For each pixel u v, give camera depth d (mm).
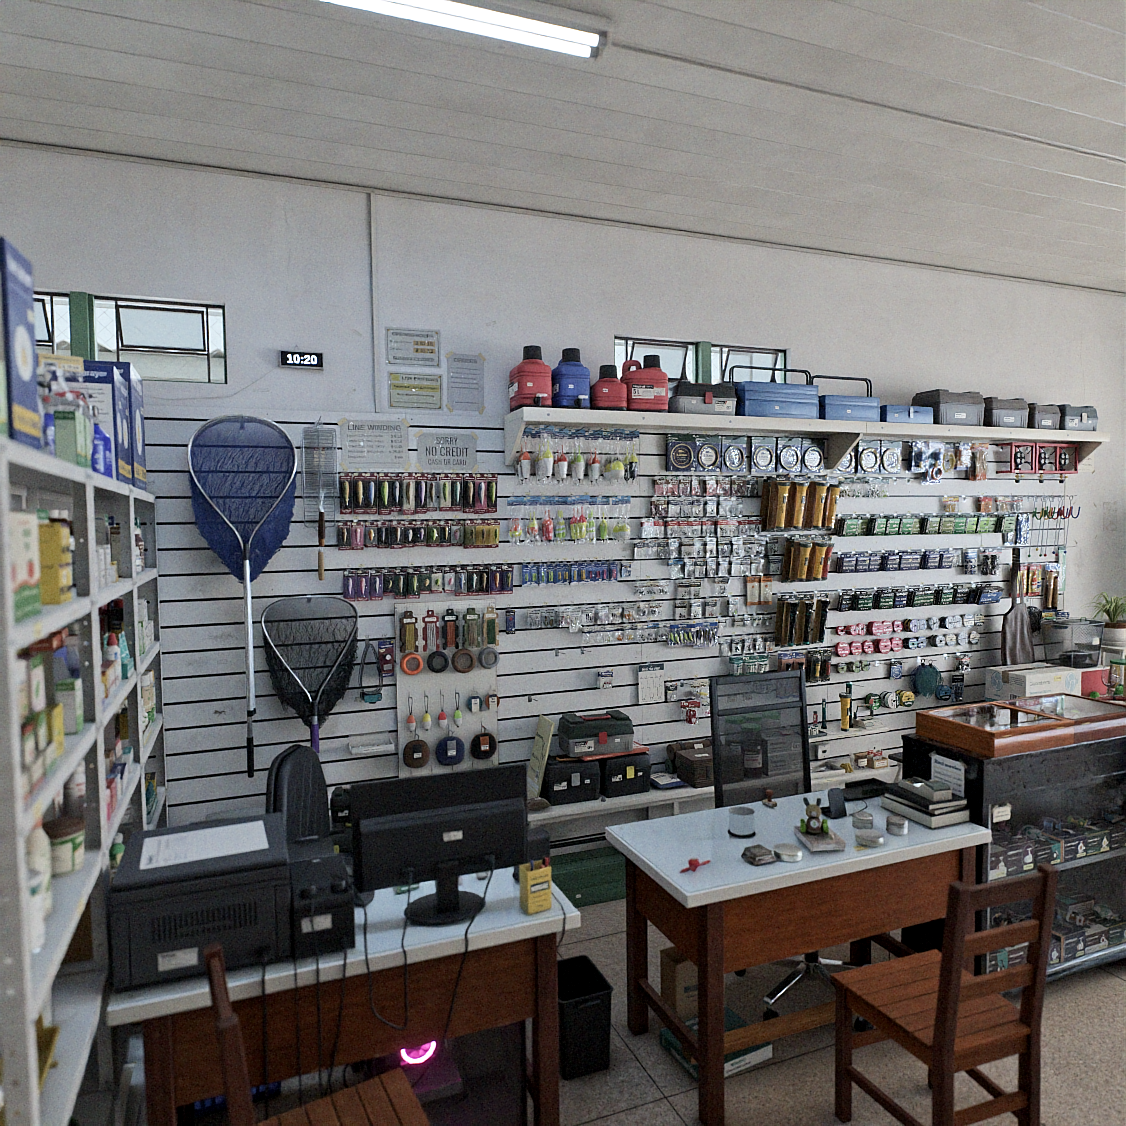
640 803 3910
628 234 4123
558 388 3760
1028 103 2970
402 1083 2001
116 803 2246
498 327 3888
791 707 3420
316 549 3596
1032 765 2928
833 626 4677
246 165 3388
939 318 4913
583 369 3778
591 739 3843
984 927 2868
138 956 1879
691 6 2387
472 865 2259
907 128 3152
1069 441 5216
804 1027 2685
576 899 3843
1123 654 4999
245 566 3324
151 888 1885
